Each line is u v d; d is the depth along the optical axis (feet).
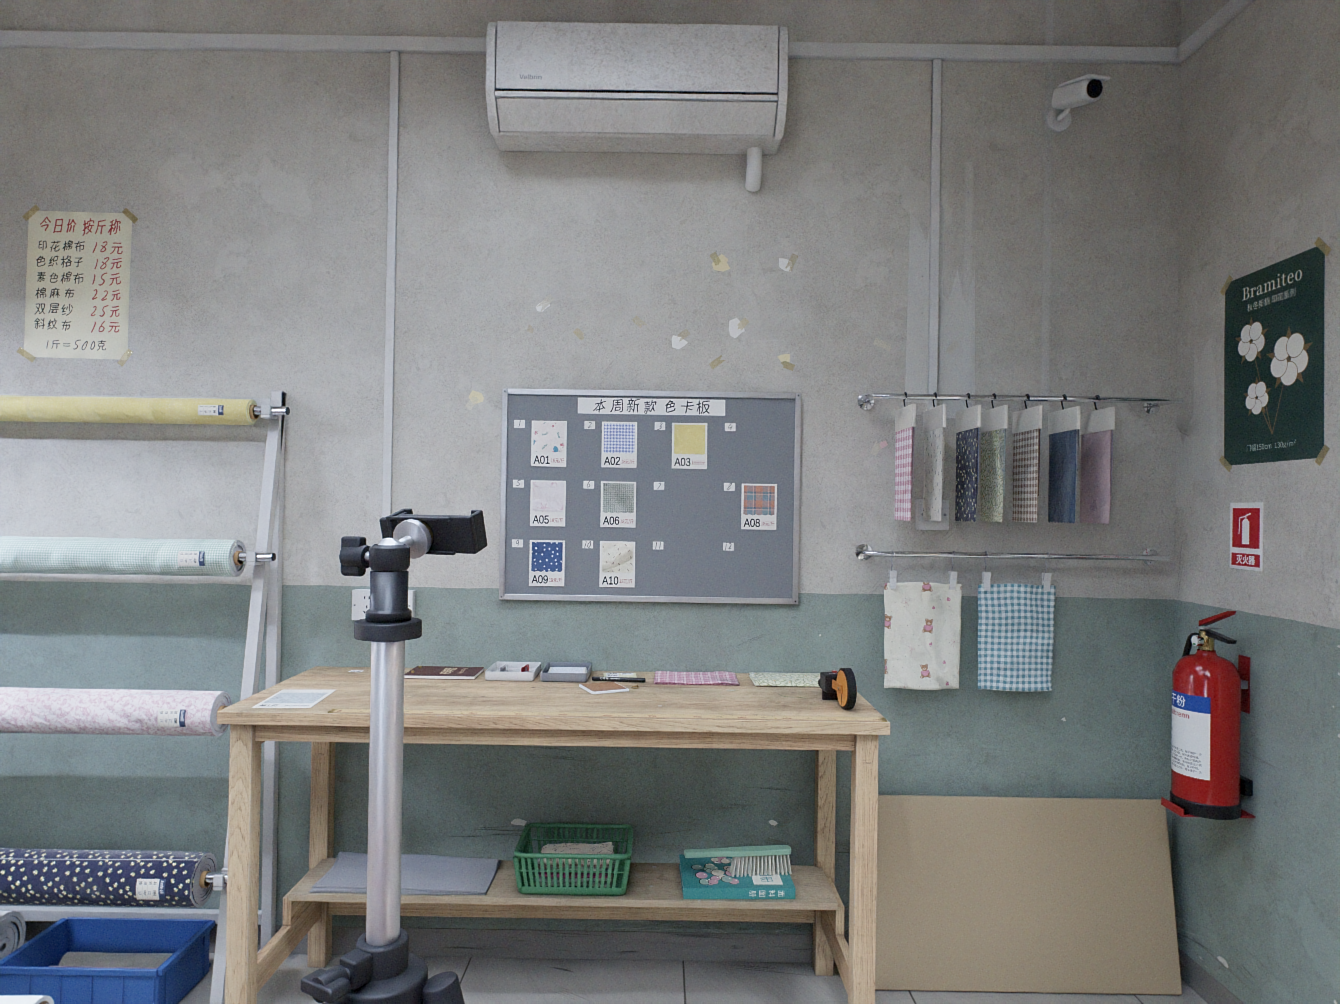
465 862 7.688
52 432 8.103
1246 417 7.105
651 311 8.099
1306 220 6.477
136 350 8.107
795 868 7.790
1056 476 7.768
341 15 8.126
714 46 7.467
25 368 8.108
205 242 8.113
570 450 8.051
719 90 7.466
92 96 8.126
